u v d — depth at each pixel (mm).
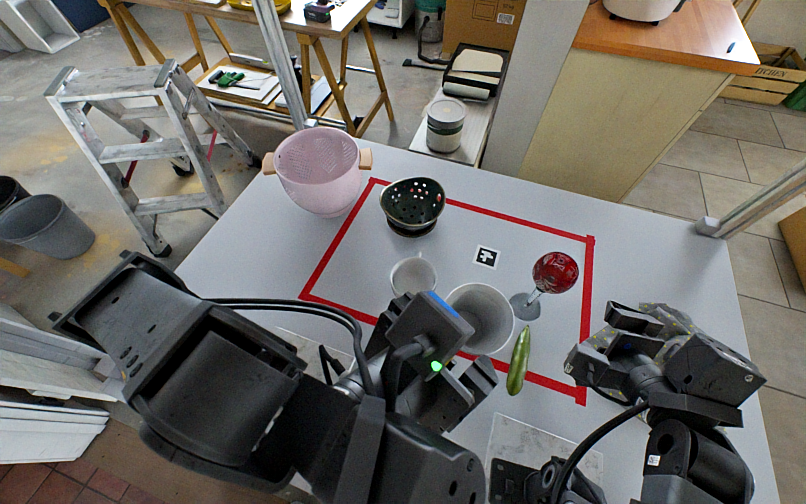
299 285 808
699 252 864
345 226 907
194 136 1362
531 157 1591
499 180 1006
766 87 2328
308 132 862
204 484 1166
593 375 425
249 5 1476
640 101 1227
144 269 292
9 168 2036
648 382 400
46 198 1607
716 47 1068
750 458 613
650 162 1410
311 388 202
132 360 183
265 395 155
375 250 864
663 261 848
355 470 137
